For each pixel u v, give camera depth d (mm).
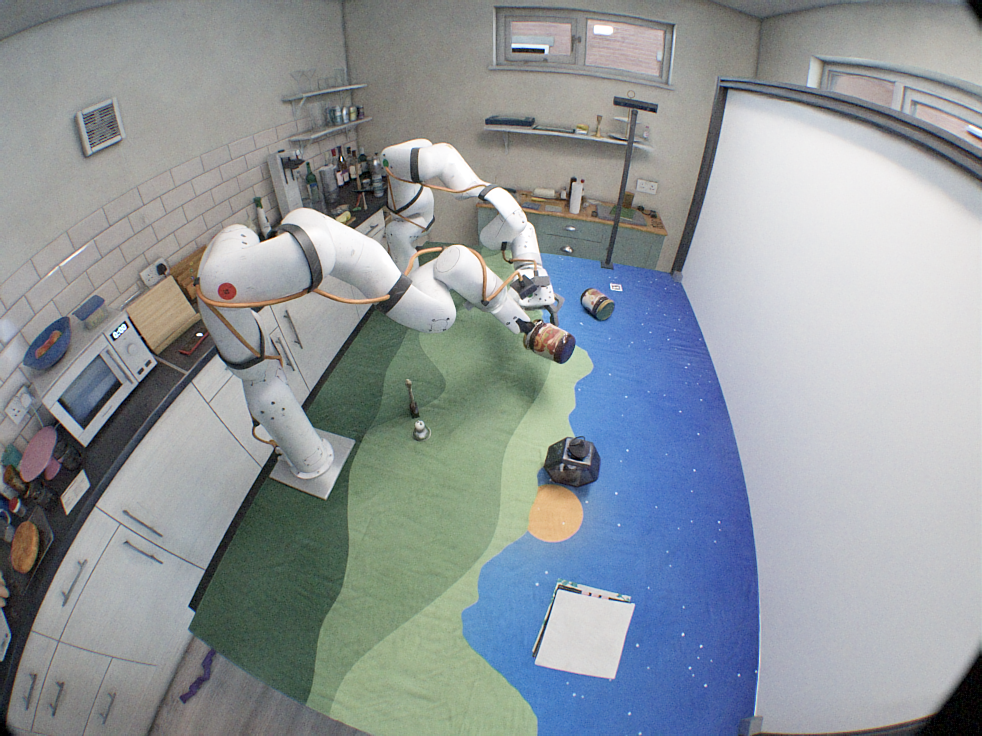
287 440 675
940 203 163
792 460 538
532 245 900
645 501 712
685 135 1854
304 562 621
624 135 1982
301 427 692
